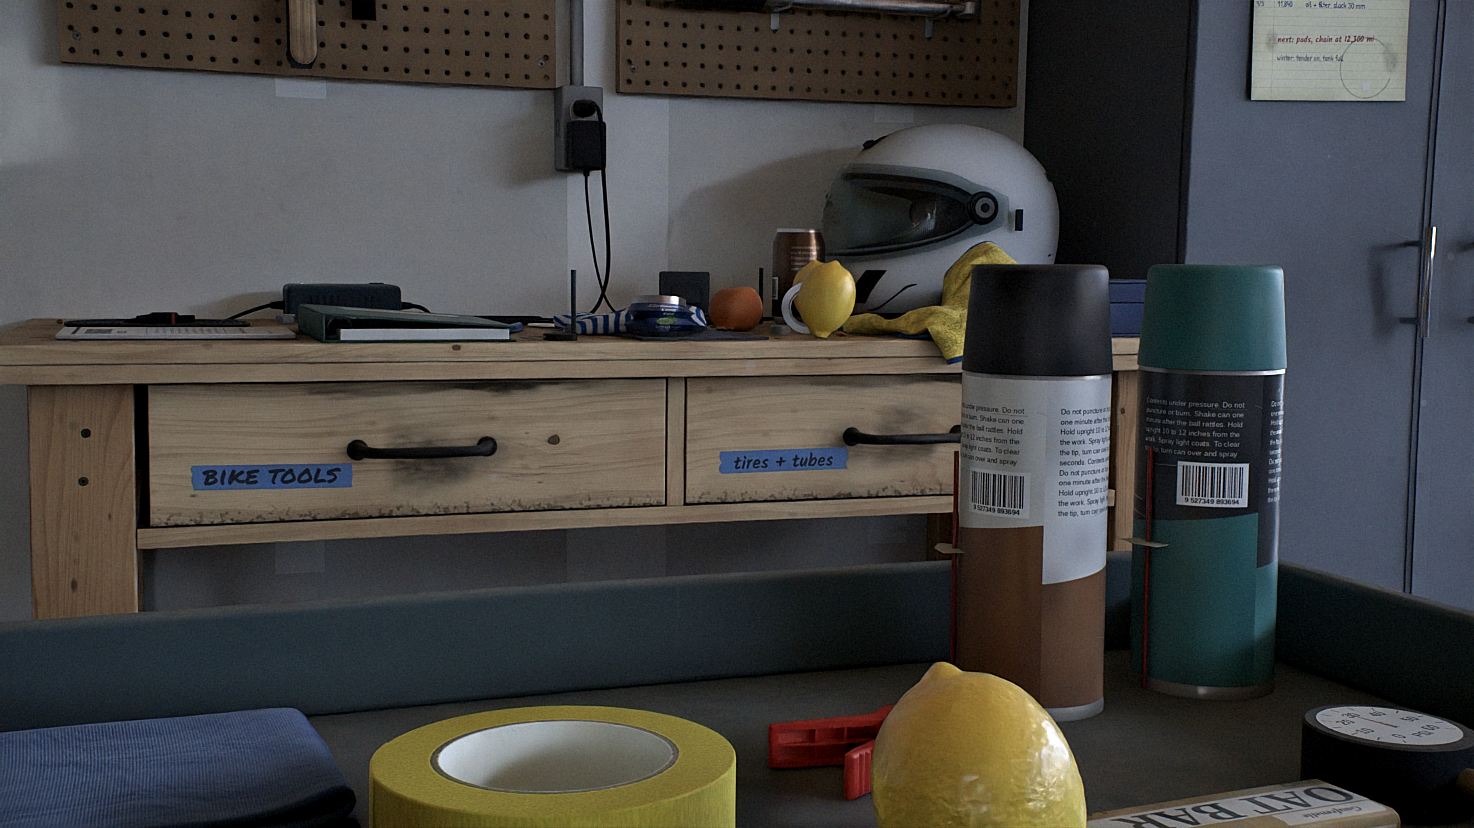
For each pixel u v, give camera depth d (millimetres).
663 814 521
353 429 1683
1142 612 817
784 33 2303
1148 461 804
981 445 756
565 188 2254
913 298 2139
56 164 2060
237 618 734
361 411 1684
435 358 1672
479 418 1721
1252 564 796
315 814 595
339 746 708
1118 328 1936
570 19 2218
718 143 2315
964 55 2390
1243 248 2104
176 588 2148
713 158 2314
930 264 2127
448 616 766
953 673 511
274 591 2186
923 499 1889
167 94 2090
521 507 1744
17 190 2050
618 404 1766
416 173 2191
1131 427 1963
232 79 2112
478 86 2205
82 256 2078
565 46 2236
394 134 2178
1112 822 575
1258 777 684
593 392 1756
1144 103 2158
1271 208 2111
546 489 1750
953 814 484
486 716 611
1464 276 2208
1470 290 2213
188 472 1639
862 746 648
